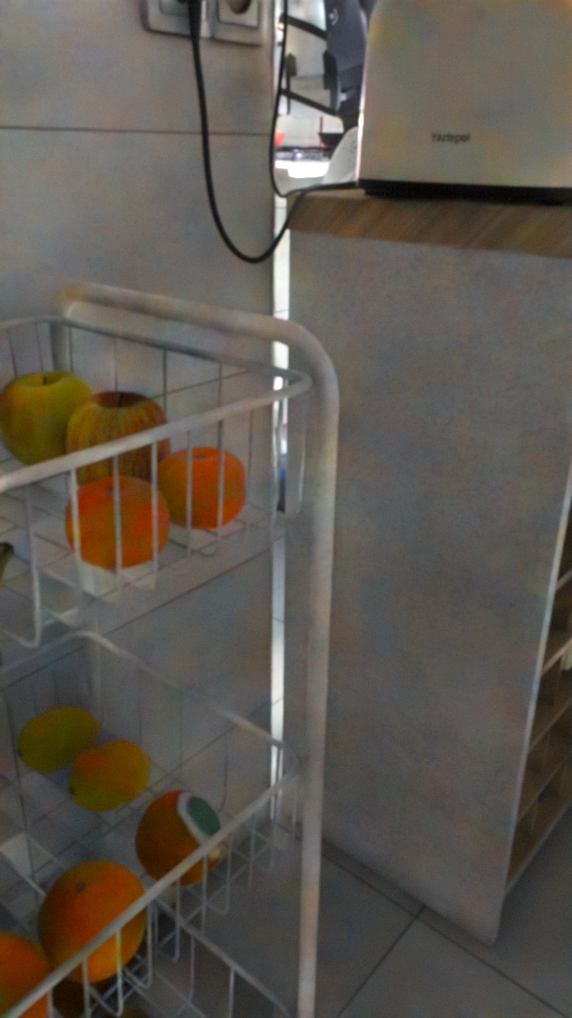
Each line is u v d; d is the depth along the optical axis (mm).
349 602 1056
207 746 1099
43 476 371
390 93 834
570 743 1142
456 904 1104
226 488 517
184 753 1061
